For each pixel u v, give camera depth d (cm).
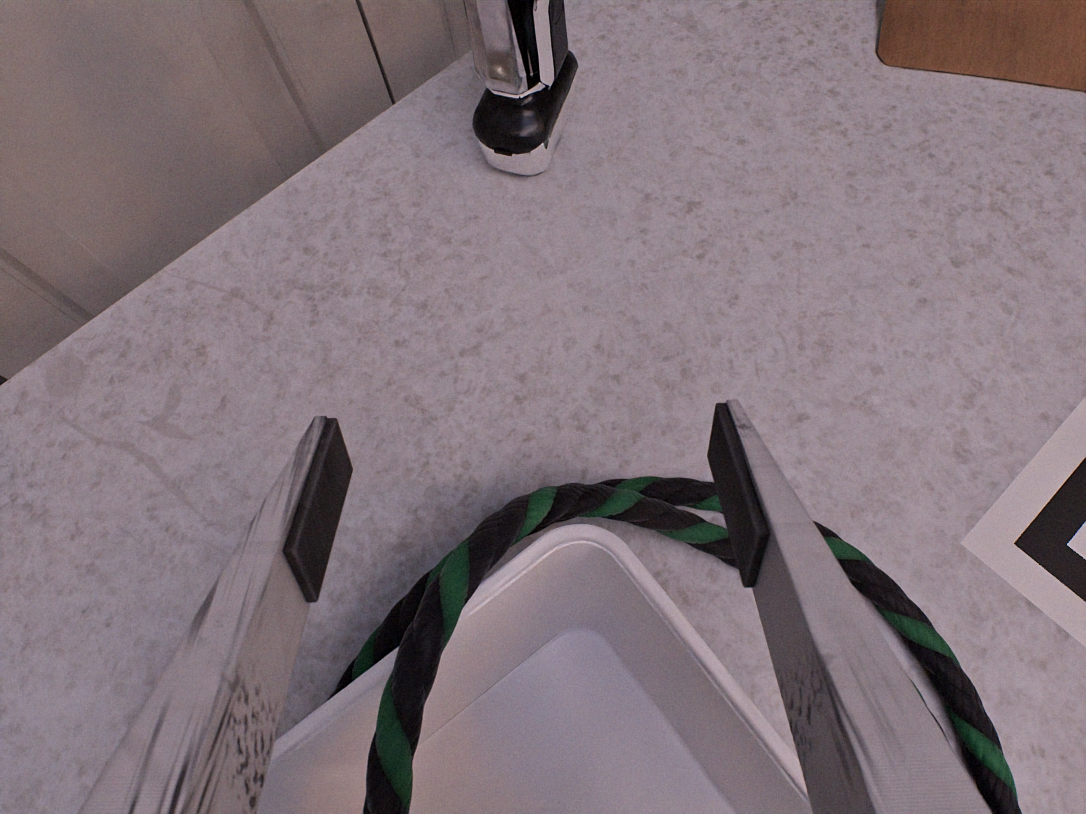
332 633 23.8
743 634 22.8
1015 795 19.7
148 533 25.8
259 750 9.7
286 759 16.4
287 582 10.9
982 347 26.0
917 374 25.8
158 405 27.9
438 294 28.9
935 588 22.8
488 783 21.6
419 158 31.8
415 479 25.8
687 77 32.5
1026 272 27.1
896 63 31.6
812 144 30.4
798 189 29.5
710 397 26.1
